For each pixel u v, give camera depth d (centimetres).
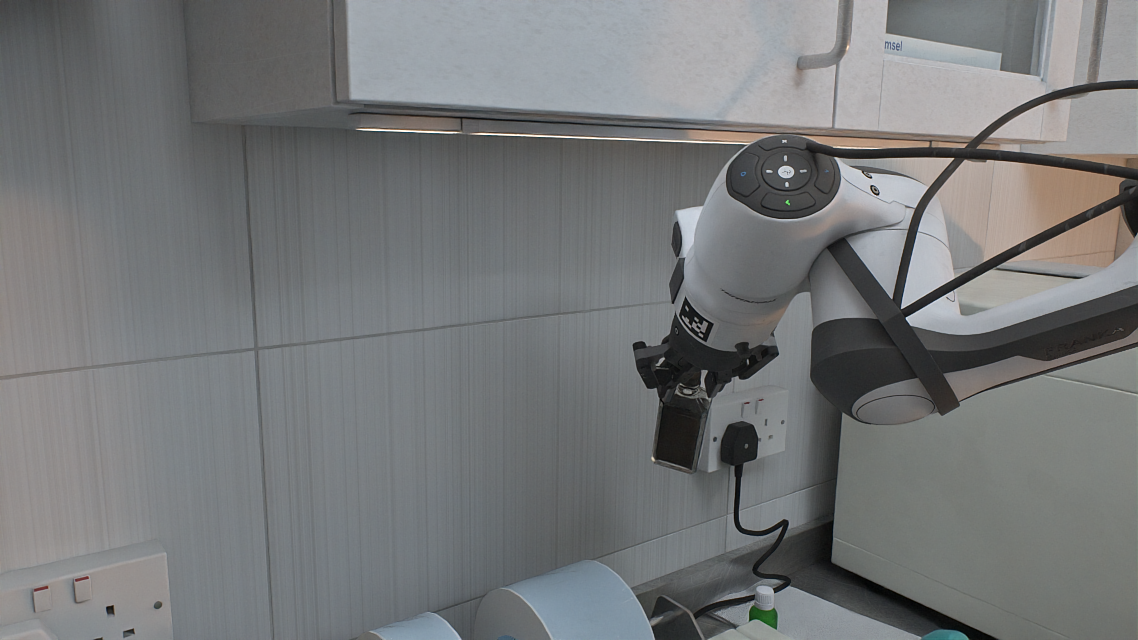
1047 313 49.9
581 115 50.8
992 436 98.7
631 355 97.9
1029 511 96.1
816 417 121.2
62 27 60.2
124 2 62.2
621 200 93.3
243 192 69.4
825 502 125.9
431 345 82.1
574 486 95.9
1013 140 82.9
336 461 78.1
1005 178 142.0
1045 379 93.2
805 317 116.0
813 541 122.5
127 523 68.2
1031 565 96.5
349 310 76.5
